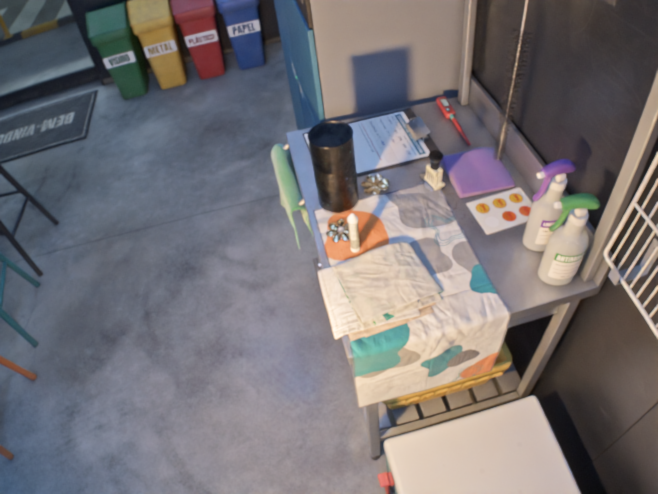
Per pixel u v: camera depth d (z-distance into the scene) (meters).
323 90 1.395
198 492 1.546
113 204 2.528
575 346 1.157
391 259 1.070
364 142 1.355
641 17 0.683
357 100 1.445
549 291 0.989
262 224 2.312
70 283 2.204
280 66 3.247
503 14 1.116
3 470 1.626
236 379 1.811
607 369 1.027
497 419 1.192
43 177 2.772
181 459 1.626
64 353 1.954
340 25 1.257
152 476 1.592
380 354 0.957
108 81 3.395
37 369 1.913
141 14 2.838
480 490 1.084
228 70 3.295
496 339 1.030
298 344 1.882
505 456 1.128
